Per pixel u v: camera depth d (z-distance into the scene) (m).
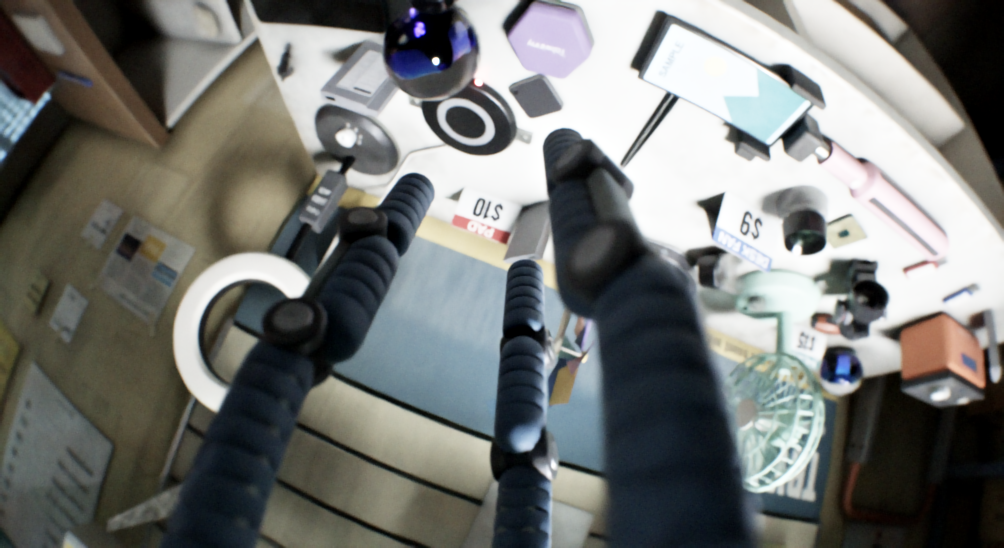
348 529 0.403
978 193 0.320
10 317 0.397
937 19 0.443
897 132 0.178
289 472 0.416
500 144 0.361
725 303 0.487
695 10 0.187
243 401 0.059
